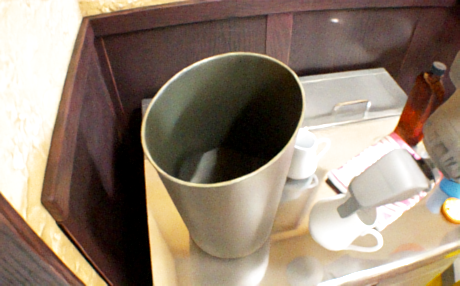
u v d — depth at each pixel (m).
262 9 0.809
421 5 0.874
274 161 0.388
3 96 0.345
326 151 0.789
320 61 0.979
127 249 0.830
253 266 0.607
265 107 0.582
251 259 0.617
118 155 0.934
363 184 0.375
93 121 0.716
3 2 0.358
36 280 0.408
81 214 0.538
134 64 0.864
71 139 0.514
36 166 0.411
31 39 0.440
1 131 0.332
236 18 0.828
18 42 0.396
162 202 0.705
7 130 0.346
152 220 0.676
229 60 0.543
